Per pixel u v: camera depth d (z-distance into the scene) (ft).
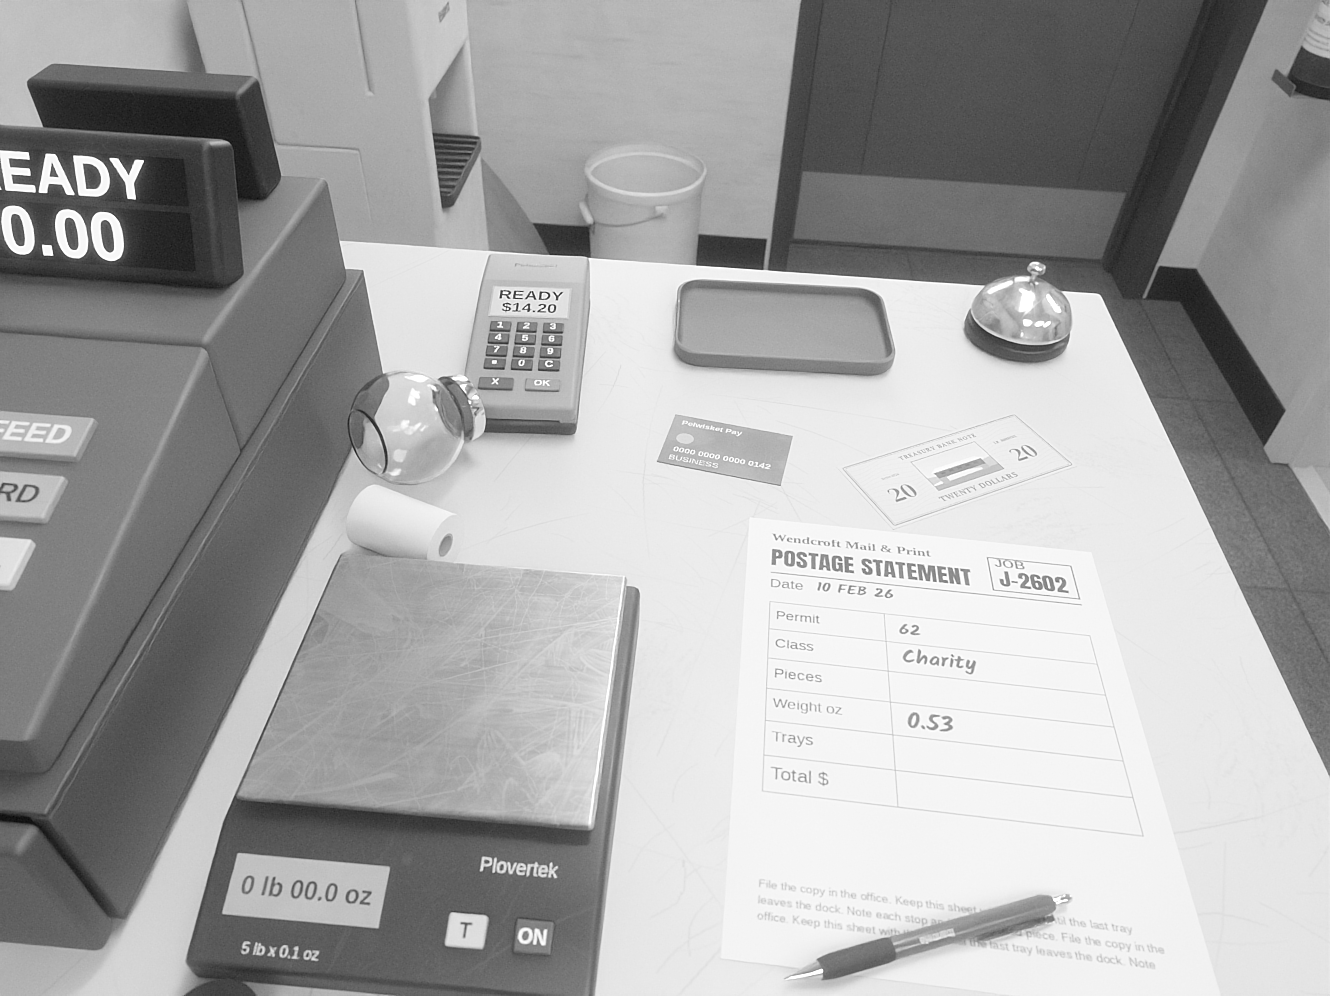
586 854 1.389
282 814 1.416
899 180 8.826
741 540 2.031
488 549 1.987
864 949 1.395
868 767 1.648
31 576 1.311
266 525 1.755
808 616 1.885
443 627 1.627
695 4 7.456
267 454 1.737
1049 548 2.043
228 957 1.328
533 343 2.300
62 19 3.945
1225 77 7.485
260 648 1.786
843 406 2.376
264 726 1.527
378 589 1.683
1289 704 1.775
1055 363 2.542
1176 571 2.010
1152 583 1.983
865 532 2.059
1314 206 6.972
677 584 1.935
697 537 2.033
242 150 1.807
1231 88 7.573
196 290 1.639
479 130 8.249
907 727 1.708
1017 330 2.483
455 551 1.950
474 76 7.948
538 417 2.206
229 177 1.605
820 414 2.350
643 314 2.643
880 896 1.485
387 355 2.464
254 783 1.408
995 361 2.539
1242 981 1.414
